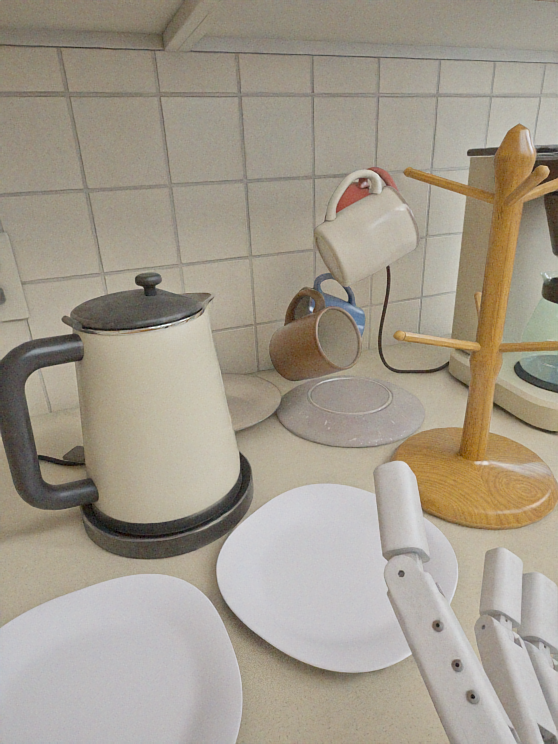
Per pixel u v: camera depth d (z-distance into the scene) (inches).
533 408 23.97
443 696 4.26
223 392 18.40
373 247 20.26
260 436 24.82
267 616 14.40
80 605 14.90
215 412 17.56
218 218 27.90
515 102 32.50
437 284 35.62
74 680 13.12
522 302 28.14
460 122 31.50
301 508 18.80
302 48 26.13
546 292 24.30
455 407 26.76
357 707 12.32
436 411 26.43
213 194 27.31
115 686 12.92
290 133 27.68
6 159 23.13
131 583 15.42
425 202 32.70
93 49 22.85
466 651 4.43
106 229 25.89
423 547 5.33
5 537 18.71
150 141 25.15
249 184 27.86
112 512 17.42
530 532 17.72
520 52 31.11
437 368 31.19
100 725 12.03
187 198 26.86
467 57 29.88
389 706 12.31
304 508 18.82
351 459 22.55
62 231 25.14
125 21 21.23
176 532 17.68
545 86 32.92
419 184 32.02
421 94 29.79
